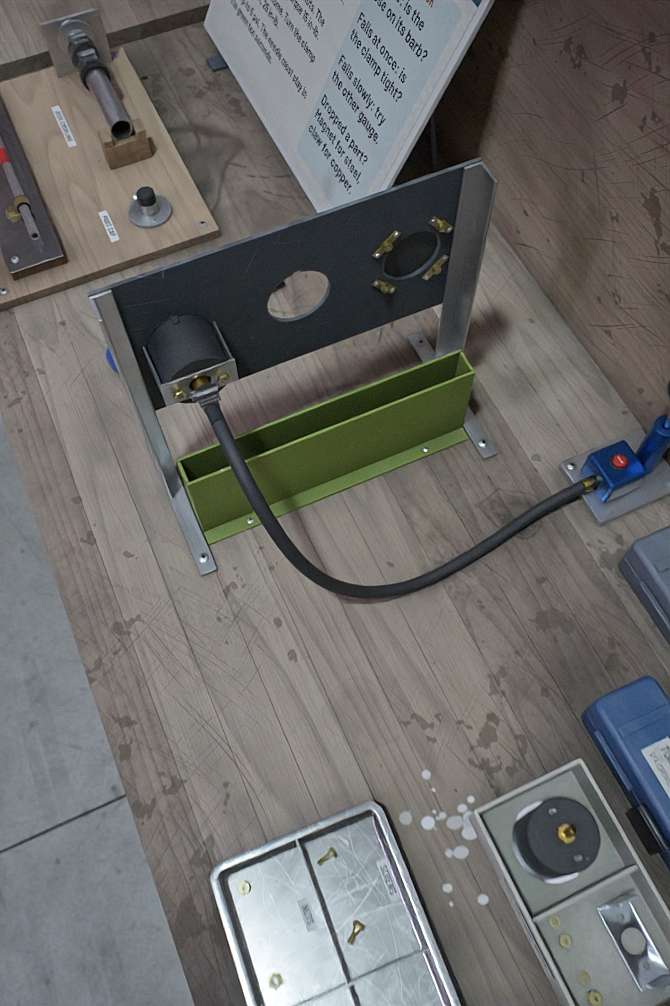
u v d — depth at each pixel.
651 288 0.725
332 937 0.626
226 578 0.757
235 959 0.603
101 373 0.859
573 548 0.765
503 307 0.889
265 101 0.996
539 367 0.854
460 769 0.680
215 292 0.620
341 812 0.646
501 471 0.802
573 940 0.622
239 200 0.964
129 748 0.692
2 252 0.897
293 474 0.755
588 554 0.762
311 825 0.642
